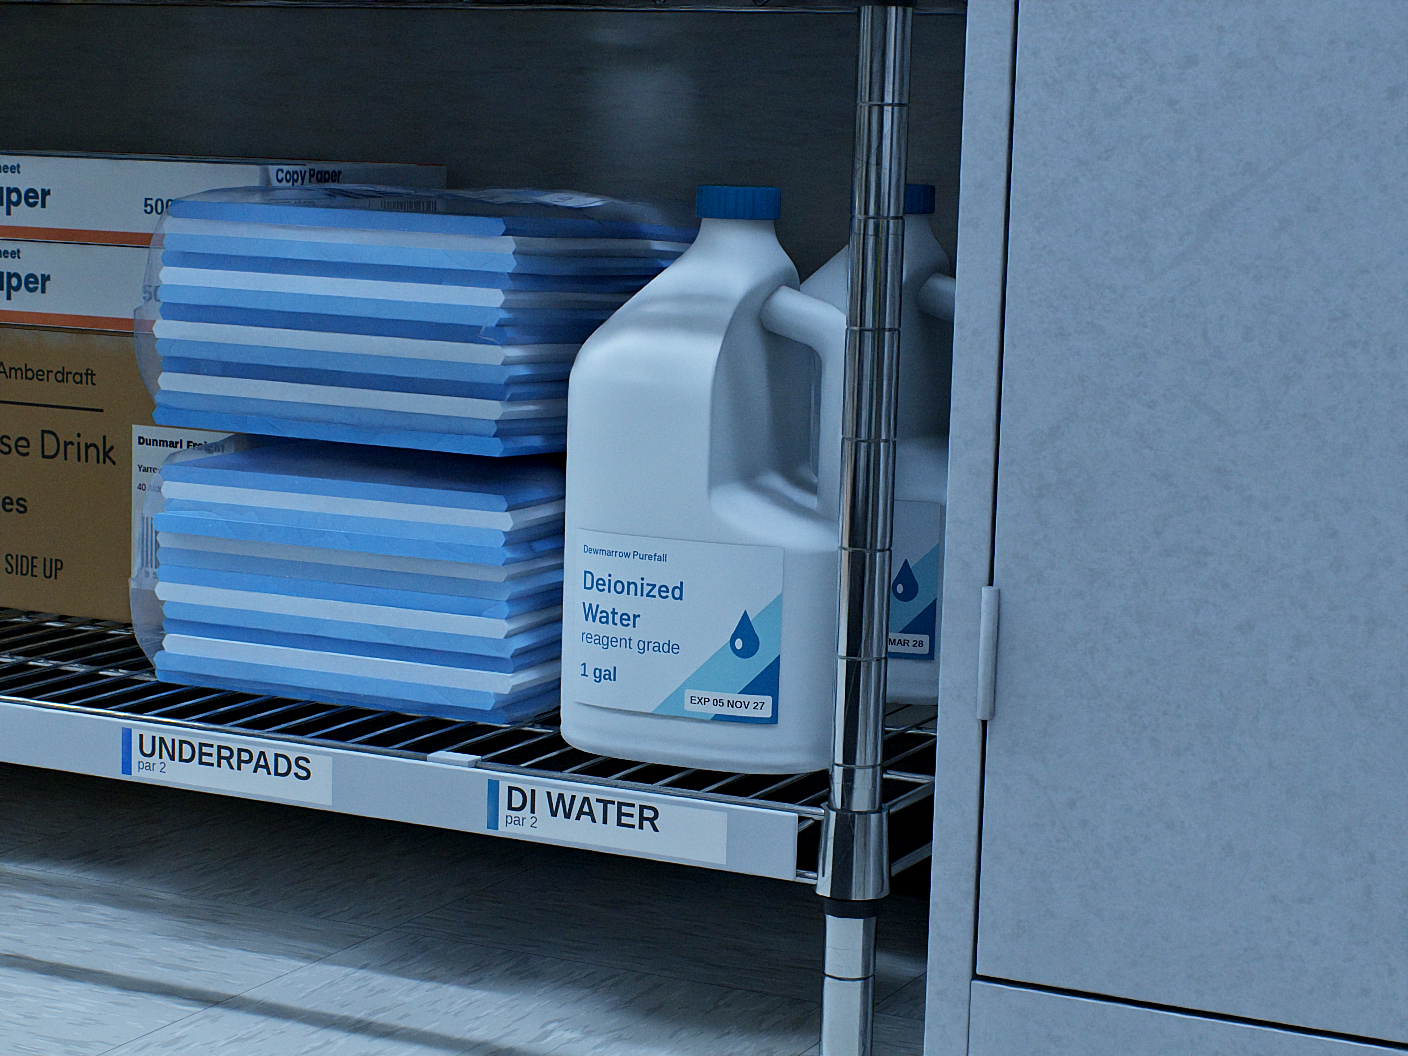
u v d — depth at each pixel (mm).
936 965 1365
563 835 1435
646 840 1415
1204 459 1283
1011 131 1310
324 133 1999
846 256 1657
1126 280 1289
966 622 1340
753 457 1475
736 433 1454
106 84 2073
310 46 1996
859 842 1375
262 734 1518
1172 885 1310
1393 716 1259
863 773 1376
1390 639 1256
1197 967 1309
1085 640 1316
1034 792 1334
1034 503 1319
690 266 1465
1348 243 1245
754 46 1853
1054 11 1290
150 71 2055
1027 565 1324
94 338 1809
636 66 1891
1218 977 1306
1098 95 1286
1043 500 1317
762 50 1851
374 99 1979
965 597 1338
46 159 1800
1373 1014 1277
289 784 1503
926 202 1657
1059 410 1309
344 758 1487
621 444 1449
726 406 1441
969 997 1360
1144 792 1311
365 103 1982
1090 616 1313
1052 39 1292
